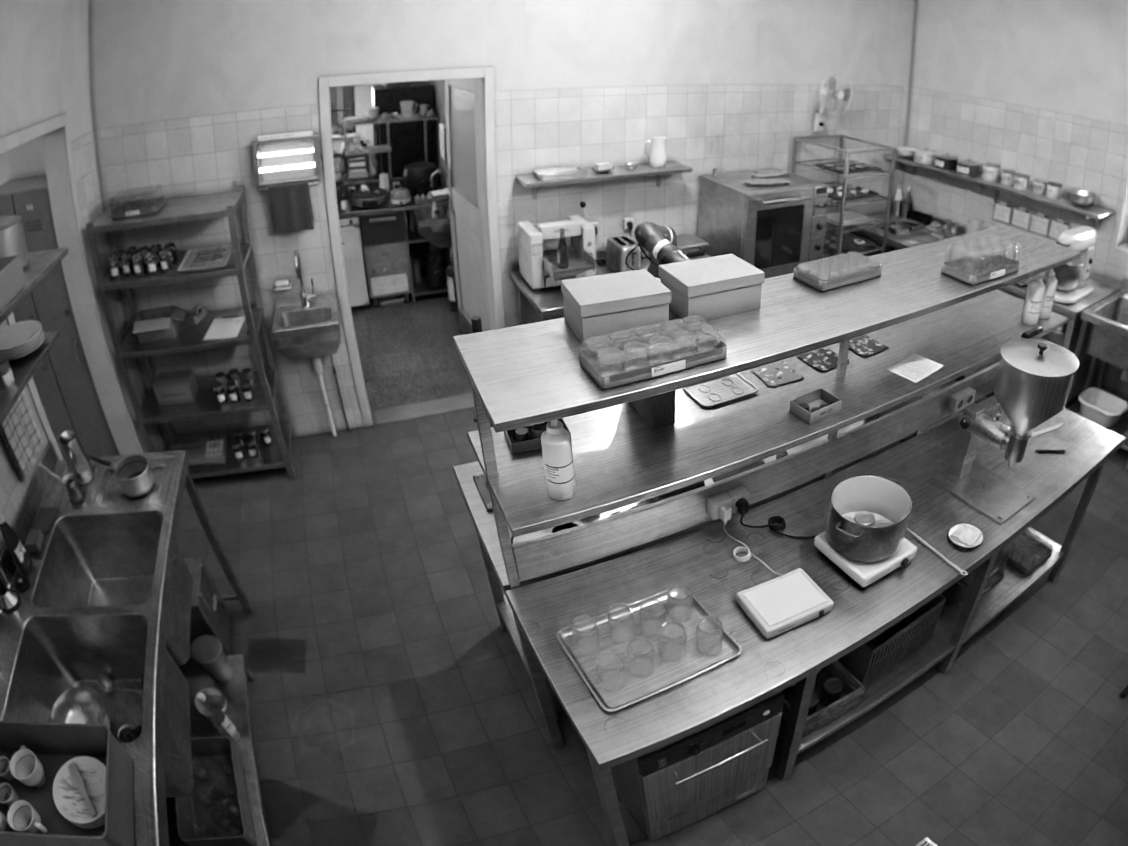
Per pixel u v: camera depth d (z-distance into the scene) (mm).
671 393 1788
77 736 511
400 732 1640
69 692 729
